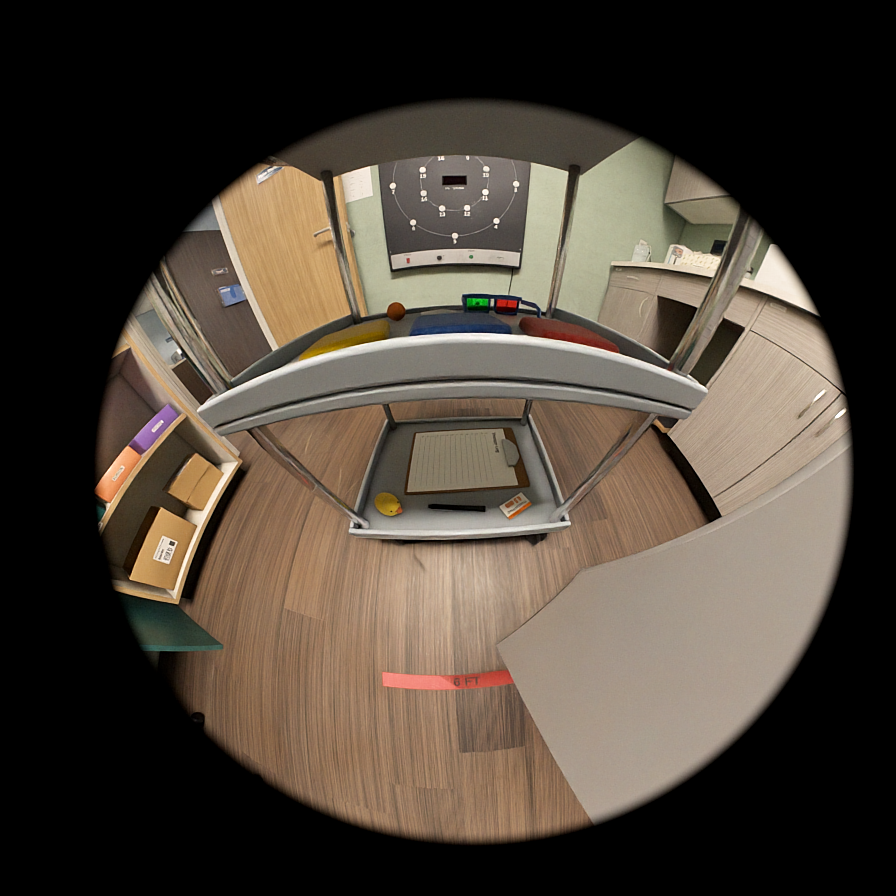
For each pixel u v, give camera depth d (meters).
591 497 0.582
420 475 0.462
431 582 0.425
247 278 0.390
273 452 0.151
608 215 0.407
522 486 0.449
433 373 0.093
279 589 0.348
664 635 0.083
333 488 0.583
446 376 0.095
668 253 0.404
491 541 0.497
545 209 0.466
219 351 0.794
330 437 0.749
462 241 0.641
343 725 0.161
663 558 0.177
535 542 0.451
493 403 0.900
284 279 0.516
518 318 0.268
